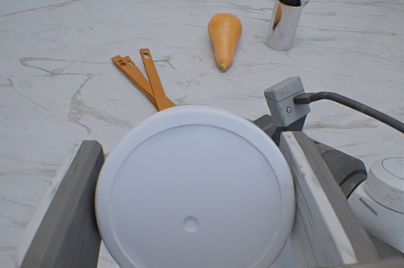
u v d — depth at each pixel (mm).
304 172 88
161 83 605
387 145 551
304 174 87
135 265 93
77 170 92
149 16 730
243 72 636
